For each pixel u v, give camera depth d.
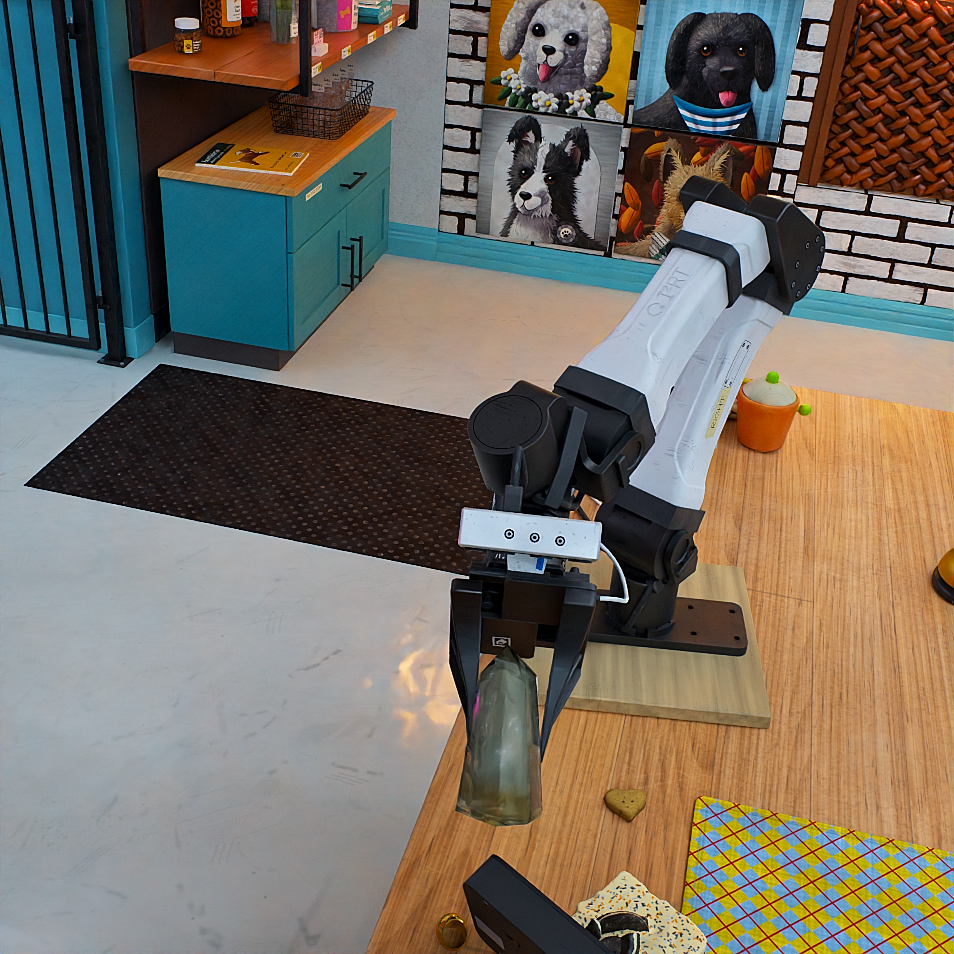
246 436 3.280
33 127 3.337
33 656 2.464
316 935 1.937
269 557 2.813
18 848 2.046
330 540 2.884
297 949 1.913
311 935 1.937
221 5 3.337
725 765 1.007
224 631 2.572
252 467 3.145
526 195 4.268
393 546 2.879
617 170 4.150
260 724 2.339
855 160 3.960
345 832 2.123
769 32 3.807
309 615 2.638
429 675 2.494
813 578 1.249
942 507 1.388
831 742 1.040
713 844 0.929
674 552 1.033
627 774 0.991
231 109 3.968
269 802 2.171
